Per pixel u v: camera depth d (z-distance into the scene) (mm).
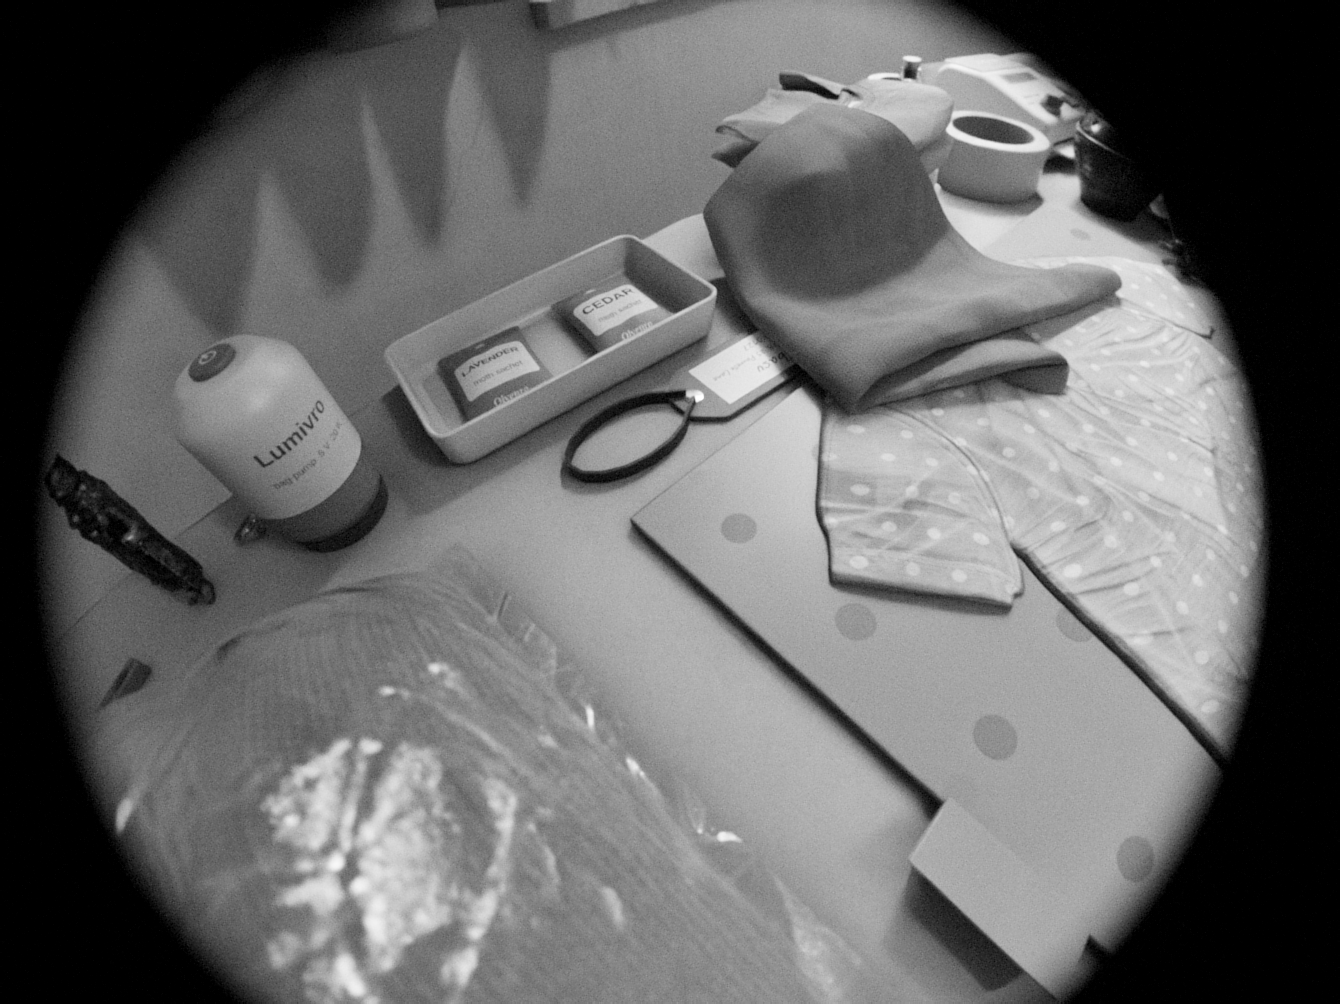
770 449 290
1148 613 210
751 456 288
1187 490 240
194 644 272
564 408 326
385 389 557
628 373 337
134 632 282
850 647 225
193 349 407
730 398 319
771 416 303
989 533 241
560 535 283
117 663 271
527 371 334
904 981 163
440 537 292
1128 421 268
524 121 482
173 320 383
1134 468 251
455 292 546
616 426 323
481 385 329
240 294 410
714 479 283
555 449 318
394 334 528
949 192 444
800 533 258
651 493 292
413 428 344
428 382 363
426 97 413
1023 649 214
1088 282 312
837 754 209
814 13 604
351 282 469
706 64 564
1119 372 289
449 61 405
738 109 634
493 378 331
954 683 211
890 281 345
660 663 238
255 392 216
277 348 231
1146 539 229
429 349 363
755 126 364
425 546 290
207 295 391
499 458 320
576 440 313
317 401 244
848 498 262
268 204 384
